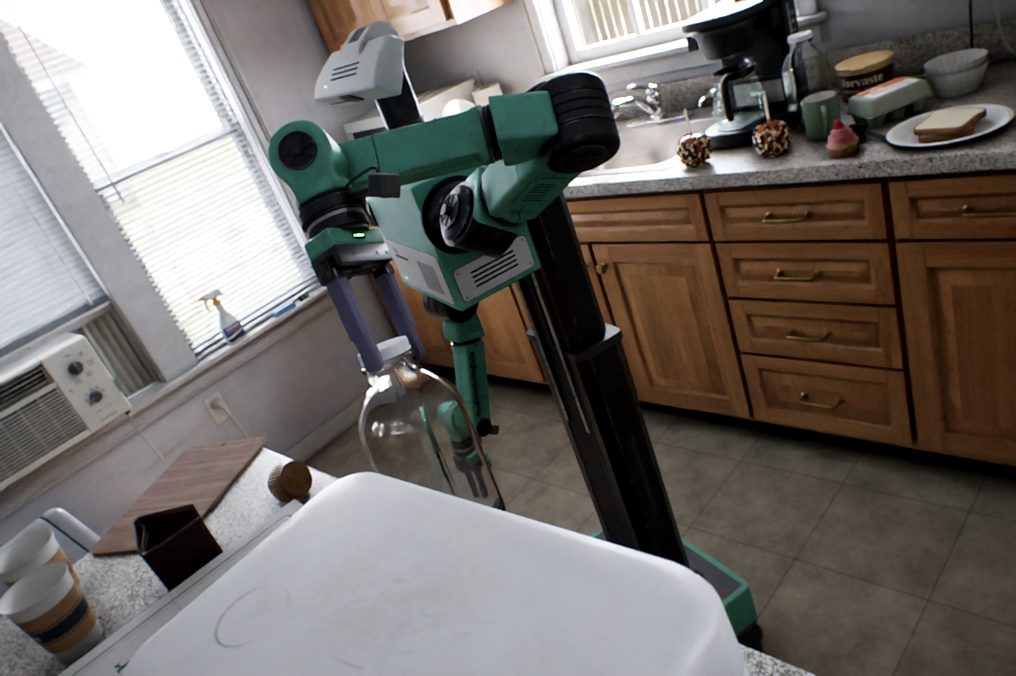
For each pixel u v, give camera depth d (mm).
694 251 2034
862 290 1771
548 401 2954
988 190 1476
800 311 1916
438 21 2577
